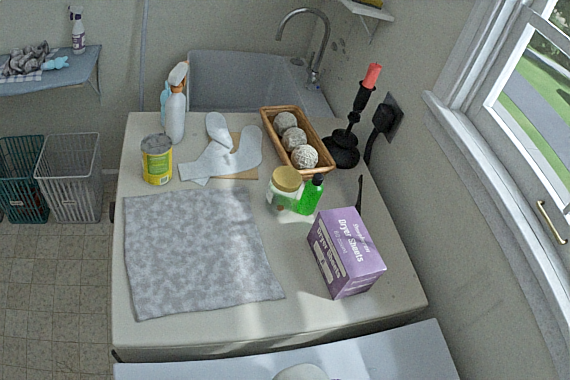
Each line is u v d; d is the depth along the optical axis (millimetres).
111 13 1250
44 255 1511
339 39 1358
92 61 1233
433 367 666
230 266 725
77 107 1538
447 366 673
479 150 716
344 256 697
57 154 1657
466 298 757
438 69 838
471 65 726
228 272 715
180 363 560
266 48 1619
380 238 886
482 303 705
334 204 925
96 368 1251
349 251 708
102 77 1470
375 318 736
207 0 1354
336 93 1405
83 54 1256
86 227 1709
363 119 1215
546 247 561
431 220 893
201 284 680
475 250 739
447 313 816
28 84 1050
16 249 1461
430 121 866
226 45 1552
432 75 863
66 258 1550
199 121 1010
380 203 972
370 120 1172
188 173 862
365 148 1136
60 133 1580
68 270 1513
